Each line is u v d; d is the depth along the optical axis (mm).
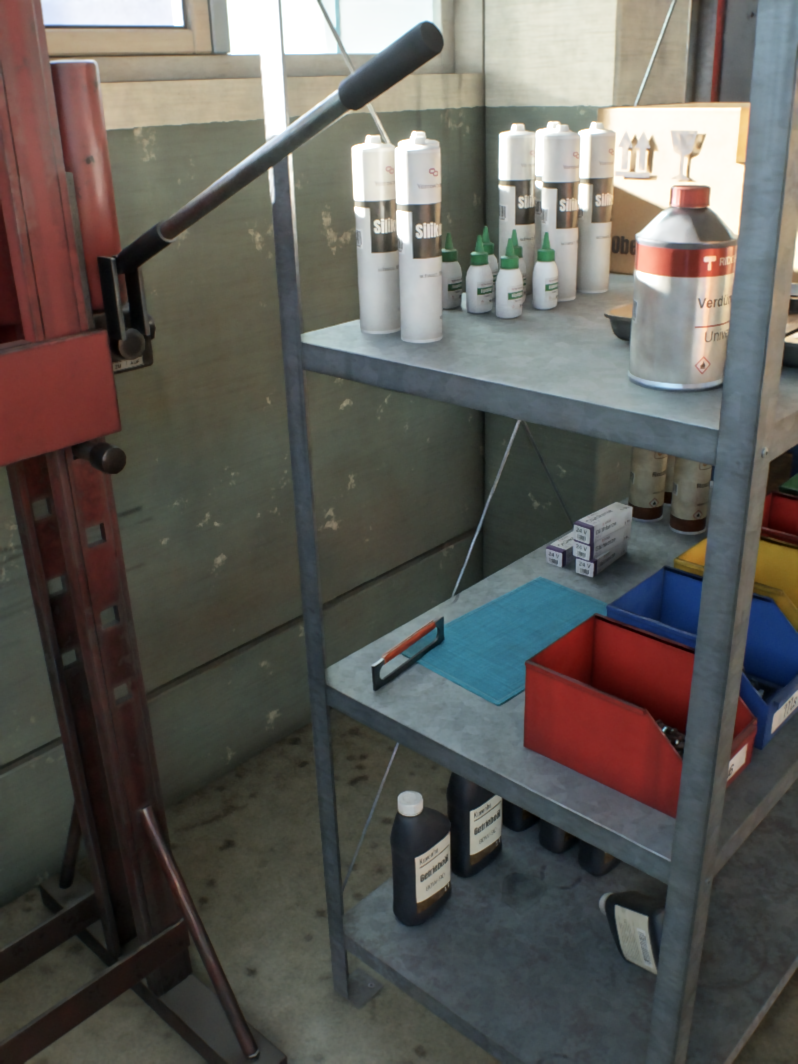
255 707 2209
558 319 1251
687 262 901
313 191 1949
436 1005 1455
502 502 2595
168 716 2026
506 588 1623
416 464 2404
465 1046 1545
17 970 1547
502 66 2176
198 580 1992
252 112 1795
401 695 1349
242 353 1925
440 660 1423
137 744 1415
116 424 1232
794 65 710
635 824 1100
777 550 1471
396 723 1297
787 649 1310
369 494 2306
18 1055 1385
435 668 1404
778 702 1193
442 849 1565
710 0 1683
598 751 1153
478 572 2722
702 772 977
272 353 1981
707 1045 1362
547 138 1278
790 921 1561
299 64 1940
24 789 1810
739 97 2283
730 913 1582
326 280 2036
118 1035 1577
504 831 1778
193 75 1775
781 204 750
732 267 920
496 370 1039
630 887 1643
